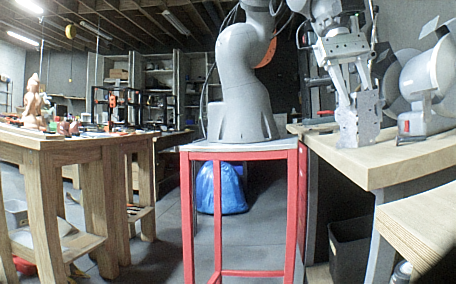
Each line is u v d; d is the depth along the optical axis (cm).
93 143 124.8
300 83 668.0
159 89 680.3
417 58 57.1
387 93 68.9
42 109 771.6
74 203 246.0
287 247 72.3
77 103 759.5
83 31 670.3
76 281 101.6
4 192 225.6
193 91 663.8
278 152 85.1
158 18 570.3
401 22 148.7
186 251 80.1
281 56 706.7
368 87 62.3
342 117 62.2
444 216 18.9
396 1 154.4
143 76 704.3
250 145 90.7
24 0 447.7
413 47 133.5
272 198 290.1
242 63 109.5
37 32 669.2
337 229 101.3
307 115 519.4
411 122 52.6
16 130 97.7
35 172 91.3
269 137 100.1
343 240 98.0
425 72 50.7
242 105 104.8
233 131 101.0
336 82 64.4
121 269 126.7
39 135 95.5
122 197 150.8
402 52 70.1
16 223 123.5
